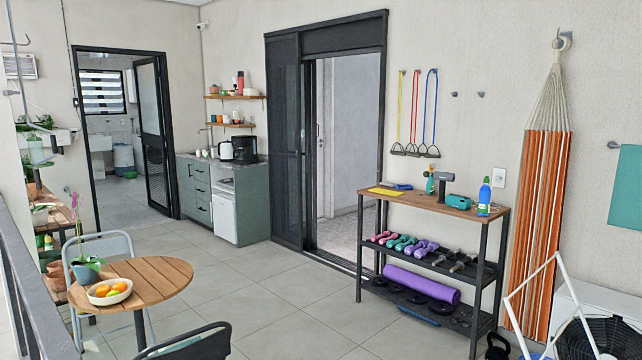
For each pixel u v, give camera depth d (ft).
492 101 7.776
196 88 16.253
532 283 7.416
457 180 8.600
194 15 15.703
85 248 7.652
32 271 3.686
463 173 8.471
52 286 8.629
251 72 13.793
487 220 7.009
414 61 8.931
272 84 13.055
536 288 7.393
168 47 15.190
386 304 9.827
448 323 8.085
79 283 5.956
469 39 7.923
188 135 16.337
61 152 12.851
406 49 9.036
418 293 9.237
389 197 8.594
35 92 12.504
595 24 6.367
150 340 8.386
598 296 6.391
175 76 15.561
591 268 6.951
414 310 8.589
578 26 6.540
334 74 15.573
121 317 9.263
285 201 13.377
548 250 7.094
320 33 10.979
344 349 8.078
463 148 8.381
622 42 6.150
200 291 10.498
